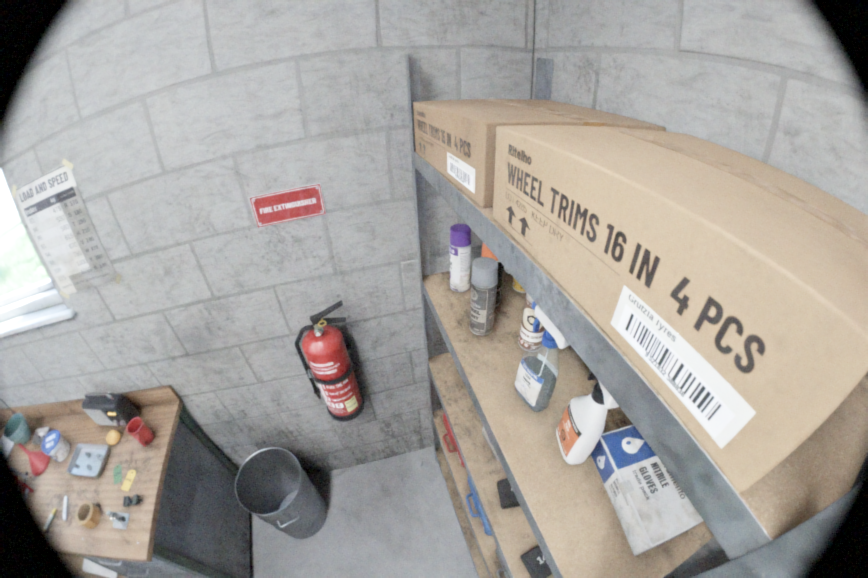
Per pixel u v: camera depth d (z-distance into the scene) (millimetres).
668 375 200
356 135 874
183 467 1061
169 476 948
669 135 427
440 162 644
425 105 661
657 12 448
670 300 193
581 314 295
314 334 1087
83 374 942
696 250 166
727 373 152
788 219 167
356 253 1080
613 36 574
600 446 535
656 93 527
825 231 154
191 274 924
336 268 1089
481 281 772
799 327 107
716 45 368
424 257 1071
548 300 350
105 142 620
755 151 371
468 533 1394
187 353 1072
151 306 925
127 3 456
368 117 856
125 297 871
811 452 142
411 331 1345
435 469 1814
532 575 662
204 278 949
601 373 277
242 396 1269
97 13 427
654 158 276
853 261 119
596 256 263
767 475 142
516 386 699
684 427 187
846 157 229
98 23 444
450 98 890
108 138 618
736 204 182
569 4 657
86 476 772
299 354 1146
